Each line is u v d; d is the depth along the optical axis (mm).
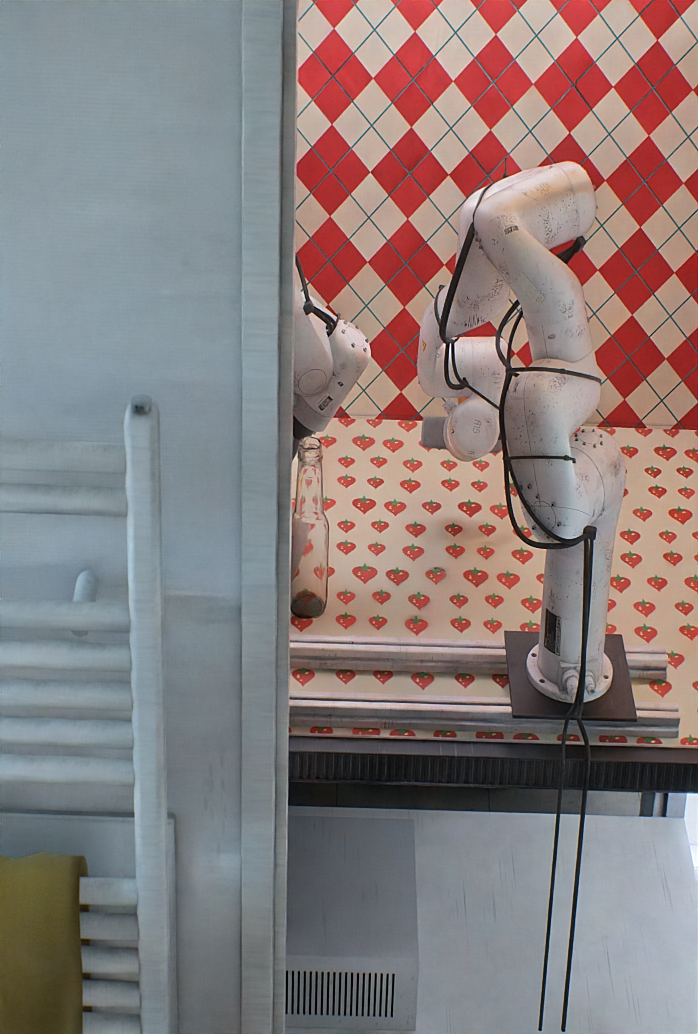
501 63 3139
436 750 2707
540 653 2758
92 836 1989
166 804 1887
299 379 2788
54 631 1896
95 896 1906
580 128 3184
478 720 2734
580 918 3479
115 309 1754
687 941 3443
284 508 1888
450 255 3277
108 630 1781
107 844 1993
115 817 1980
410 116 3176
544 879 3555
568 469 2535
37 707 1820
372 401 3390
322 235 3262
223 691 1924
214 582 1872
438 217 3249
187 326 1761
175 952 2052
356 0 3096
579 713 2595
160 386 1786
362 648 2825
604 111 3172
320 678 2821
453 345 2819
